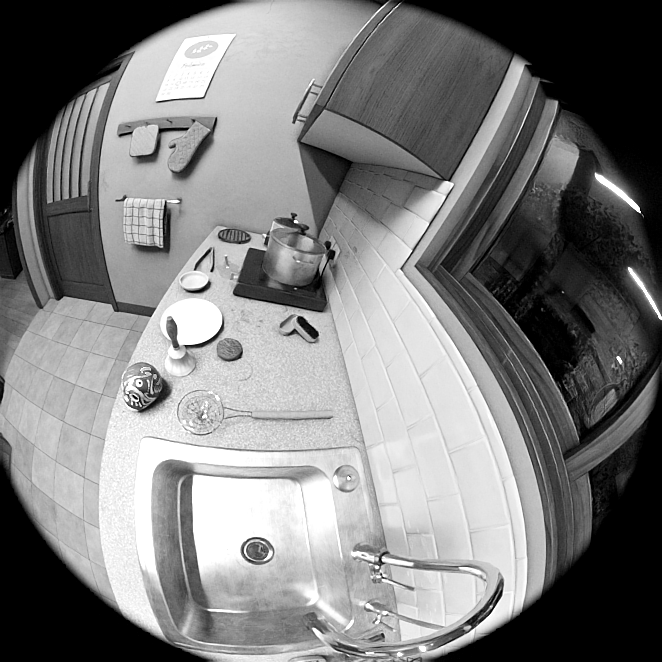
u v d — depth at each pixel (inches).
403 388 15.41
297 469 15.90
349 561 9.72
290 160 31.54
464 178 10.80
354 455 17.29
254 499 16.22
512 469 6.09
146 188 27.17
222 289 25.91
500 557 3.20
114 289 42.70
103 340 40.38
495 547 3.99
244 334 22.39
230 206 36.72
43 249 18.96
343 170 34.33
